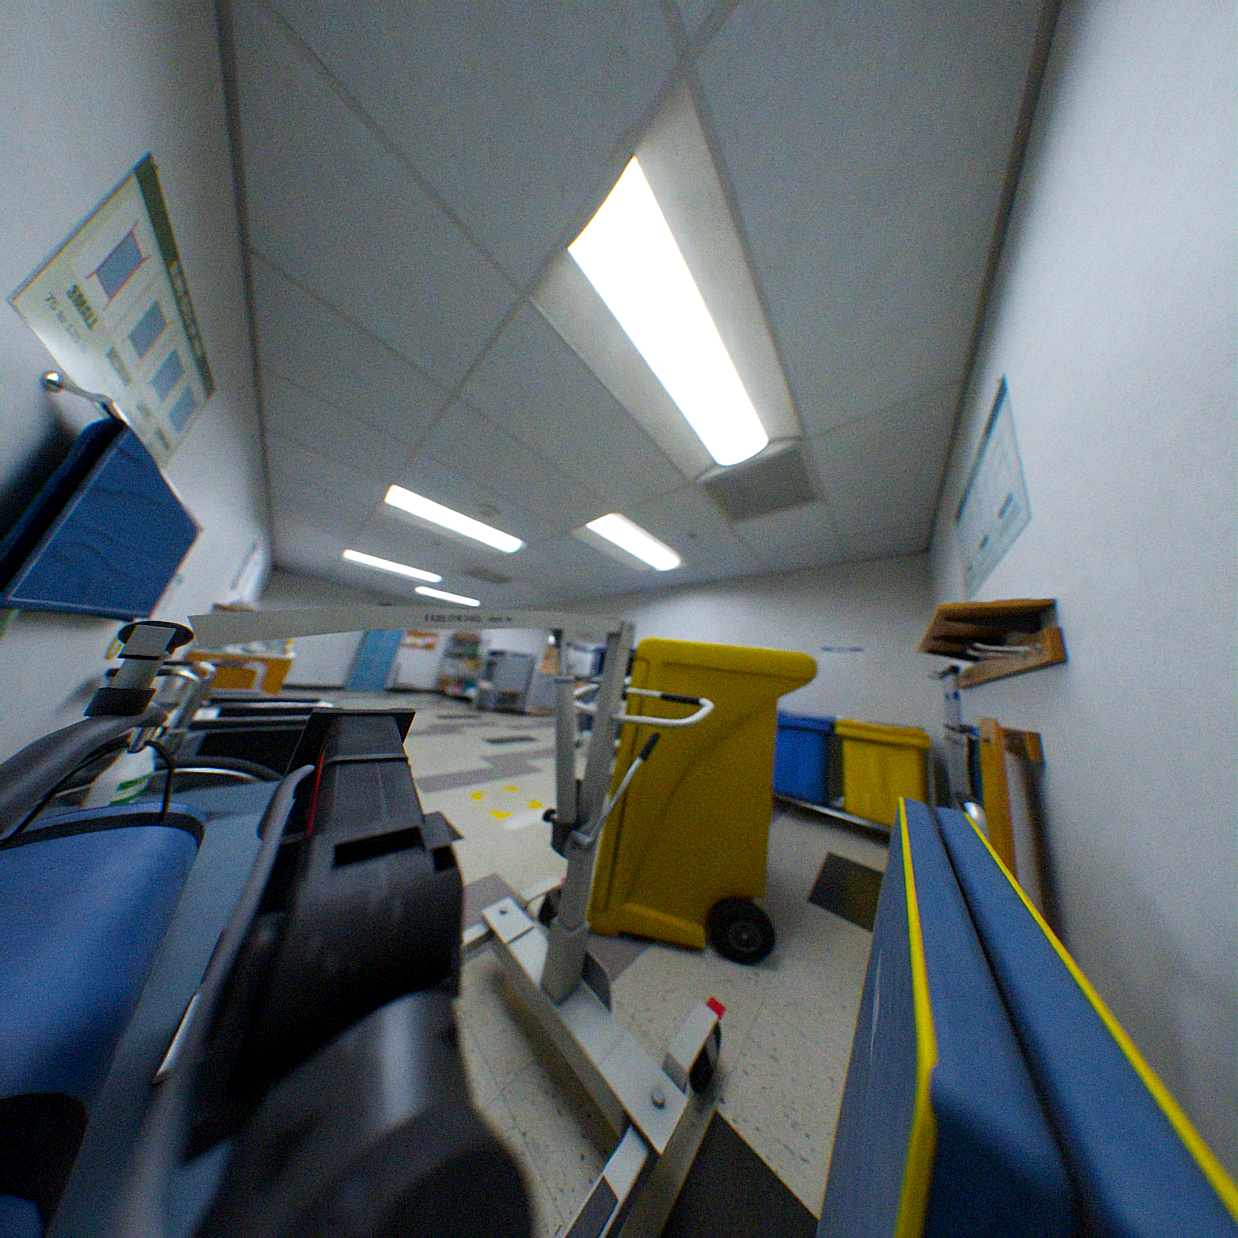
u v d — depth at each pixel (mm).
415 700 5630
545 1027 653
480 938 822
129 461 771
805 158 706
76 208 538
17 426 599
